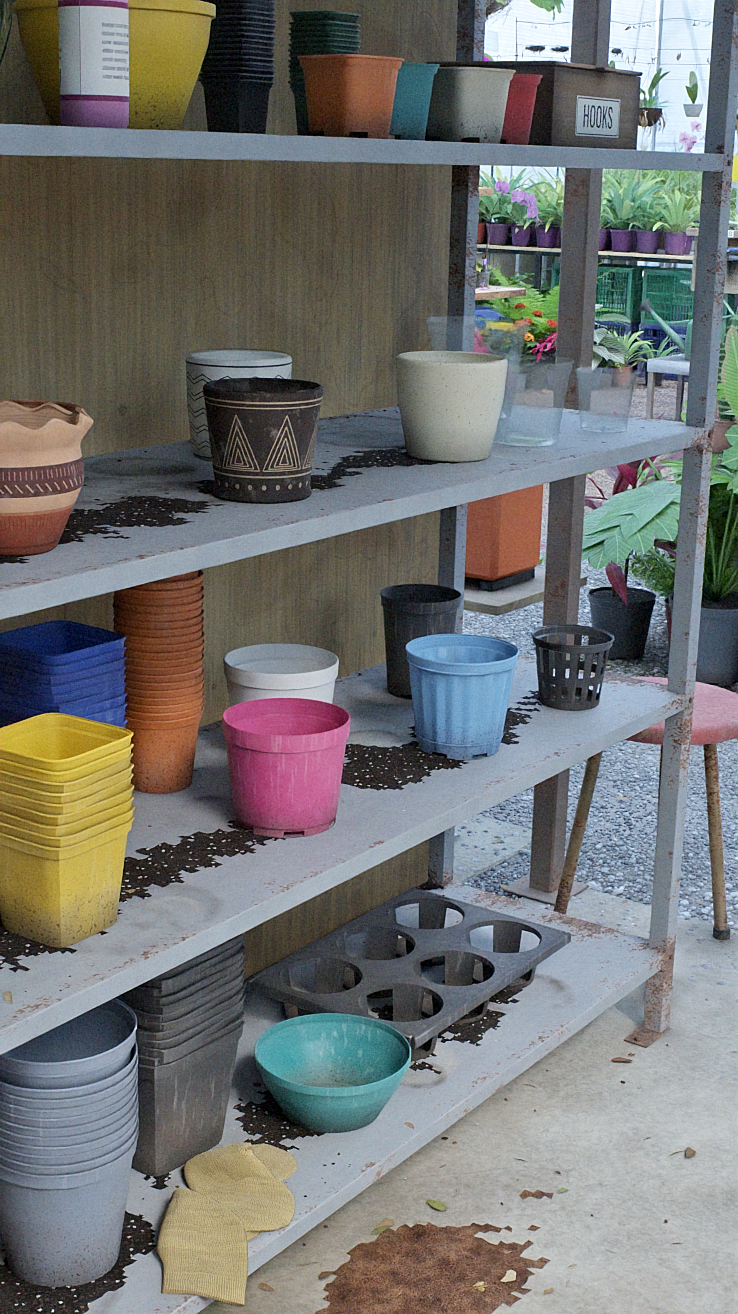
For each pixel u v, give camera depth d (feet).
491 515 11.126
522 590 11.334
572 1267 7.220
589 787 10.058
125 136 4.984
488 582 11.280
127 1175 6.300
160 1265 6.406
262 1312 6.890
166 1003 6.689
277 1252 6.616
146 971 5.704
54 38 5.548
